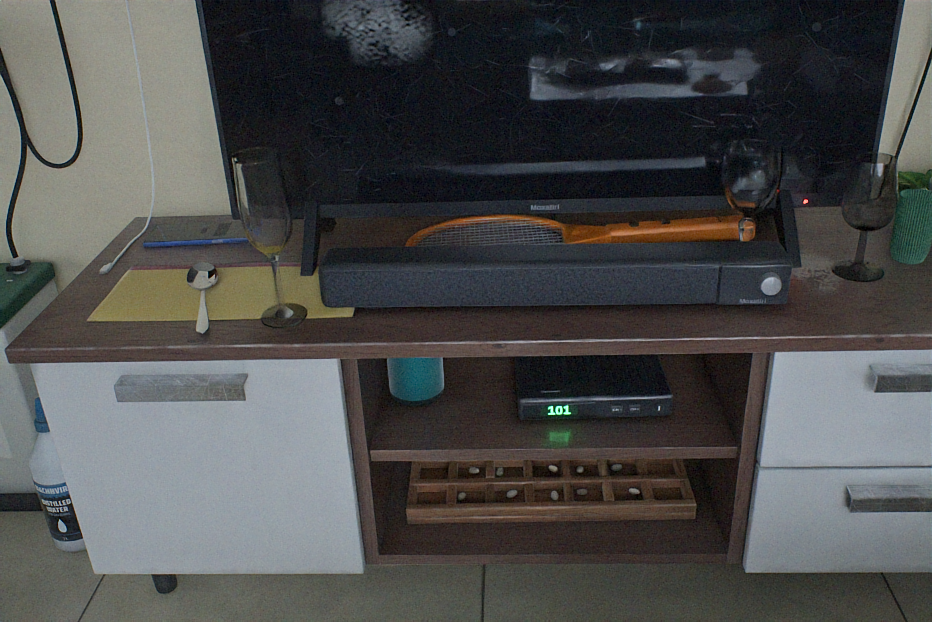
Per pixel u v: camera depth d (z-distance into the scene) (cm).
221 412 113.4
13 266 150.7
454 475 136.9
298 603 134.5
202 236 135.8
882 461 113.0
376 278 110.3
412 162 124.0
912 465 113.1
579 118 120.3
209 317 113.4
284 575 139.8
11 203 147.9
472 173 124.4
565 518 130.4
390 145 123.0
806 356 106.4
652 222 127.5
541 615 130.5
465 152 123.1
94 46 141.9
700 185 123.9
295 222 141.8
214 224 140.0
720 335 104.5
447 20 115.1
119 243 137.0
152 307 116.4
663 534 127.5
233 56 118.3
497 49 116.5
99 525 122.9
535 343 105.3
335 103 120.6
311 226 125.8
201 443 115.8
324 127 122.2
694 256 108.5
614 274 108.2
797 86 117.2
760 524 118.4
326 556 123.9
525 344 105.4
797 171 122.5
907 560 120.3
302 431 114.3
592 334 105.9
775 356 106.6
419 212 127.5
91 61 143.1
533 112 120.2
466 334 107.2
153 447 116.4
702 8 113.2
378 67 118.2
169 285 122.2
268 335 108.9
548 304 110.6
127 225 143.6
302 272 123.4
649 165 122.9
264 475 117.8
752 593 132.6
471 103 119.9
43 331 112.2
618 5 113.5
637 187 124.4
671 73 117.1
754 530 118.9
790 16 113.3
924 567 120.7
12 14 140.1
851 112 118.5
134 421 114.6
